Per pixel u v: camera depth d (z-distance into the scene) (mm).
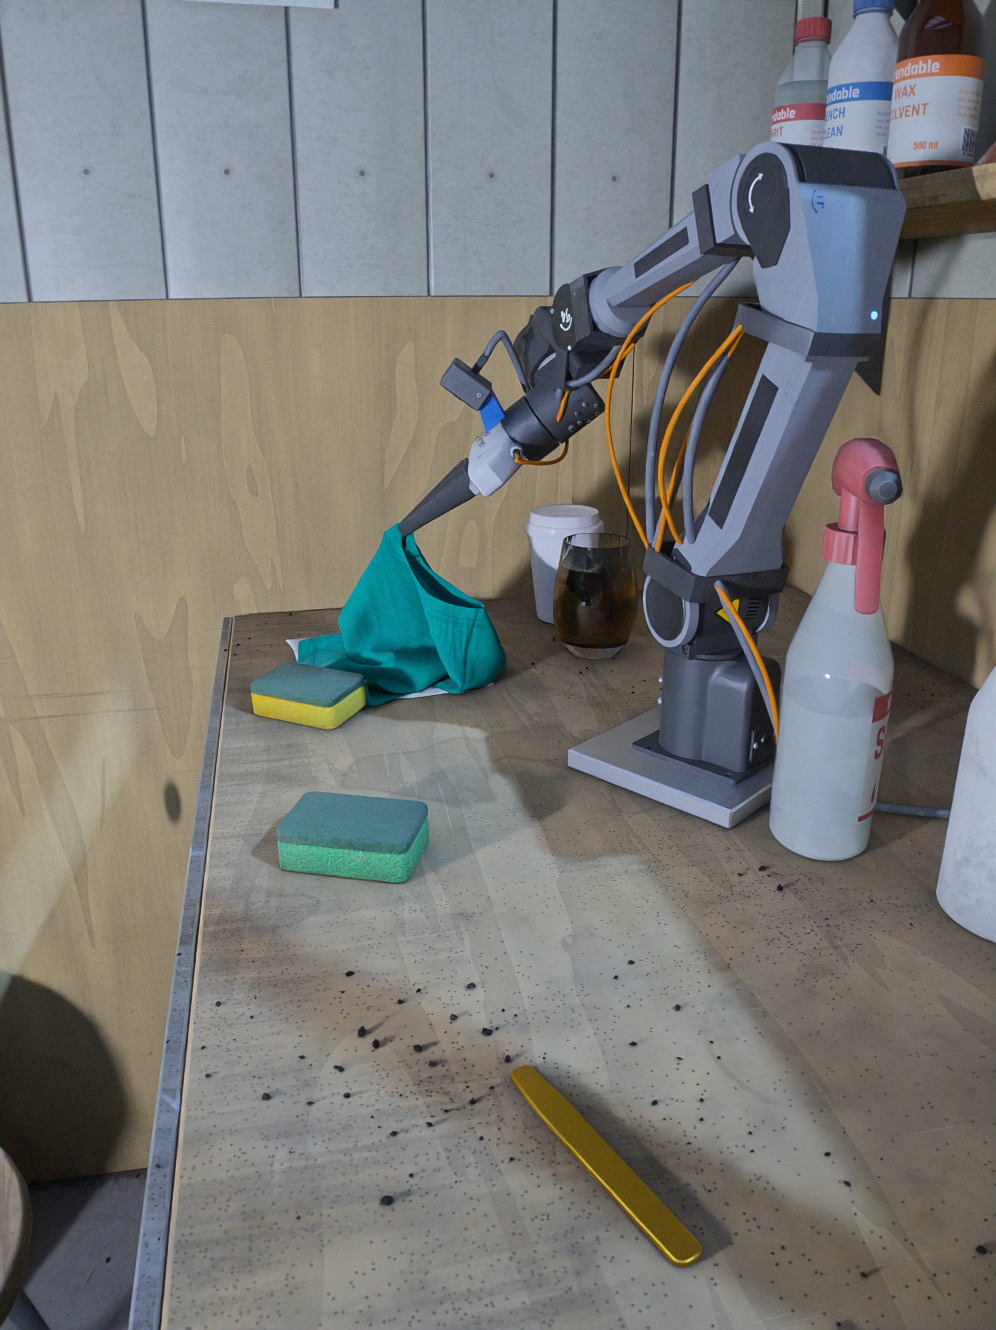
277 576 1198
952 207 669
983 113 879
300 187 1061
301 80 1026
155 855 1286
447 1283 370
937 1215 395
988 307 899
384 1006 522
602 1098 460
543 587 1124
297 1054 488
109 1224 1356
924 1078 468
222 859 662
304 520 1182
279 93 1026
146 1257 380
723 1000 525
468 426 1186
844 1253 379
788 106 966
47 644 1167
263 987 537
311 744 835
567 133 1098
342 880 638
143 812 1263
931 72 761
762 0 1092
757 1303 360
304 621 1158
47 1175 1420
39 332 1054
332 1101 458
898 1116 446
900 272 1024
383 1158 427
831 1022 507
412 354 1144
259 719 885
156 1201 405
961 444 954
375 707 911
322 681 884
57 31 964
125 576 1160
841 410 1158
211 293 1078
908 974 543
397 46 1034
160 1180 415
